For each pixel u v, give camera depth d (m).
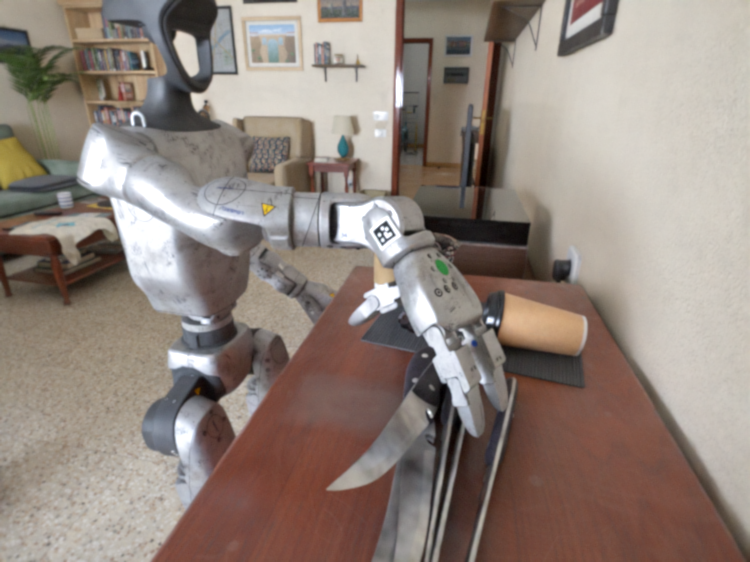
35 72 3.766
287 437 0.448
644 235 0.616
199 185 0.599
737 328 0.399
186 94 0.620
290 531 0.351
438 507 0.373
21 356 2.054
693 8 0.534
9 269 3.063
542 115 1.566
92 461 1.473
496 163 3.634
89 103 4.628
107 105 4.737
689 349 0.475
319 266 3.195
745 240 0.398
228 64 4.432
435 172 7.323
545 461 0.423
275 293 2.748
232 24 4.267
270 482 0.395
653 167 0.607
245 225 0.449
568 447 0.440
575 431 0.461
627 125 0.720
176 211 0.448
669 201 0.551
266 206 0.431
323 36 4.157
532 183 1.654
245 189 0.444
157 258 0.619
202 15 0.586
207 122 0.649
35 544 1.199
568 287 0.816
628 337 0.639
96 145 0.489
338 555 0.333
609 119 0.815
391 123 4.337
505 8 1.838
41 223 2.526
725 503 0.393
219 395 0.747
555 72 1.392
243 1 4.165
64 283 2.514
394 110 4.271
